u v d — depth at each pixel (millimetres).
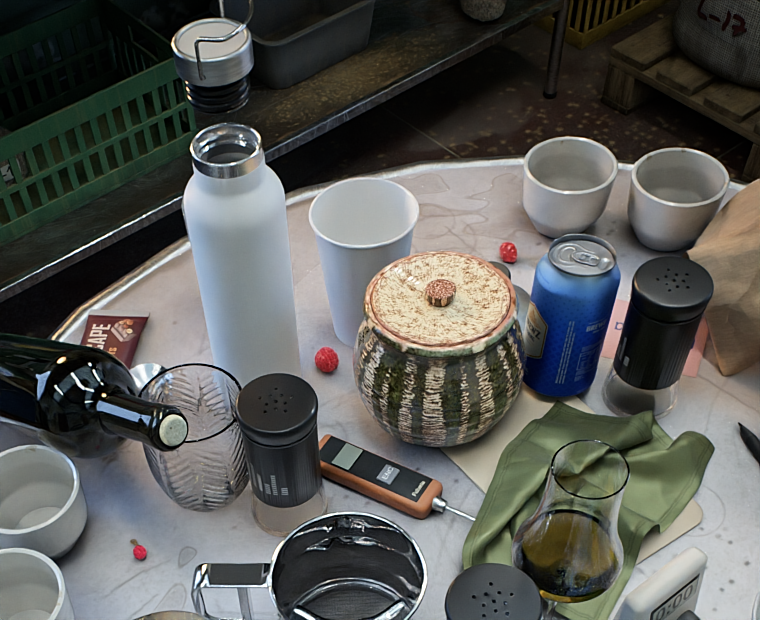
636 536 732
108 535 792
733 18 2217
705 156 905
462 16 2354
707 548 754
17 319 2265
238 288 728
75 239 1996
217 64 599
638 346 766
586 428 804
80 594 763
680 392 838
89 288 2308
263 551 775
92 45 2174
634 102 2526
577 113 2562
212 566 659
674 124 2515
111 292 942
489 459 808
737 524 764
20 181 1928
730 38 2258
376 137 2555
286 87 2230
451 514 784
